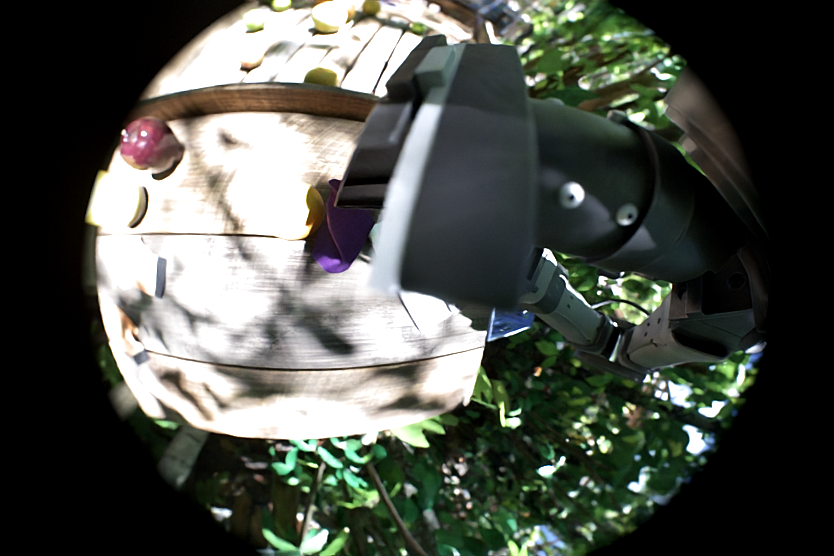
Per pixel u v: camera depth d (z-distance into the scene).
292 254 0.186
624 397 0.495
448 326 0.306
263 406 0.167
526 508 0.309
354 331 0.234
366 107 0.165
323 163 0.184
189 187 0.095
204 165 0.100
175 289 0.101
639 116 2.378
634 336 0.117
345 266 0.195
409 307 0.255
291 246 0.184
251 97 0.089
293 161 0.165
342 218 0.138
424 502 0.372
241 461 0.354
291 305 0.191
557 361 0.971
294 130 0.153
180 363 0.096
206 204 0.116
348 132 0.189
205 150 0.093
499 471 1.058
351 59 0.163
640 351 0.092
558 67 0.600
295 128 0.153
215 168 0.111
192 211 0.106
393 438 0.955
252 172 0.142
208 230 0.124
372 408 0.257
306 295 0.199
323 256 0.202
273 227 0.128
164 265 0.087
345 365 0.231
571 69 0.558
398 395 0.278
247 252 0.157
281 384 0.184
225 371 0.140
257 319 0.169
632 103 0.361
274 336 0.181
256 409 0.160
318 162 0.181
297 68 0.127
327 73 0.124
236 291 0.153
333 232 0.149
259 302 0.170
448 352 0.315
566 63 0.535
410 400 0.291
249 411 0.153
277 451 0.523
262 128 0.130
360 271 0.229
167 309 0.092
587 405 0.884
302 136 0.161
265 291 0.173
